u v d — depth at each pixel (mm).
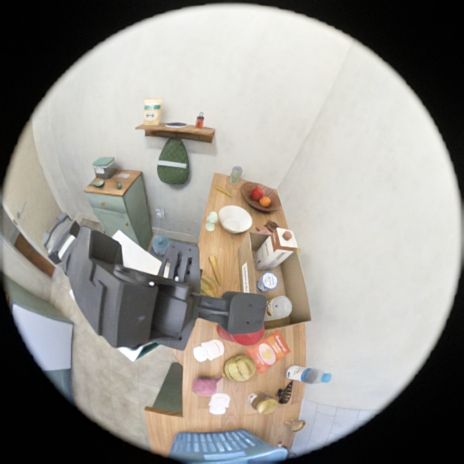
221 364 336
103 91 312
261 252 558
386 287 209
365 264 304
